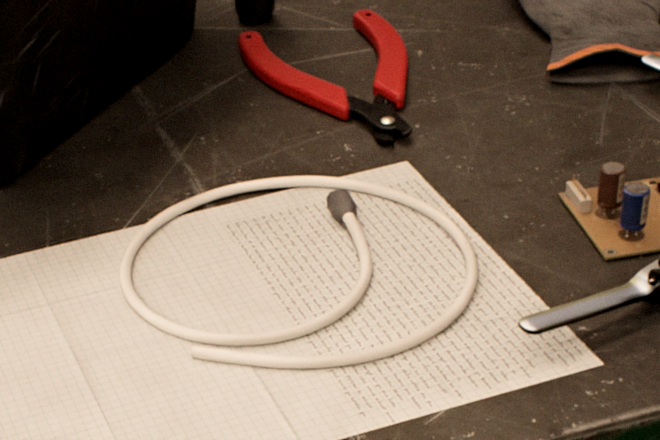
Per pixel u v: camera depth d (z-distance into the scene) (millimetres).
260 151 869
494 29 974
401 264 768
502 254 770
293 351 715
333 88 902
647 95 892
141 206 829
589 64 925
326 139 875
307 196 826
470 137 866
